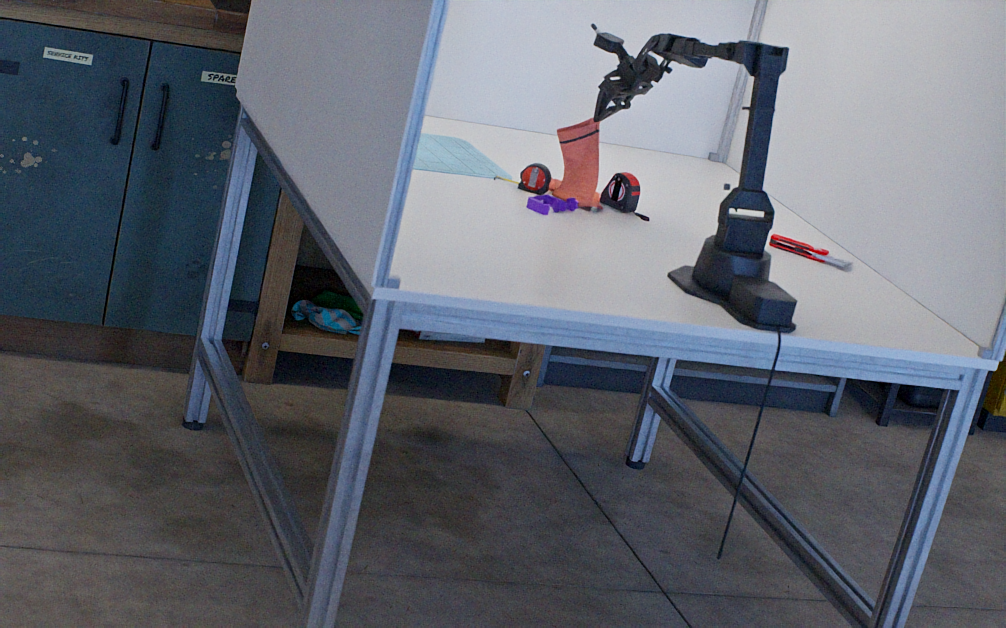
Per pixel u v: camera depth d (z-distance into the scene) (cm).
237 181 405.1
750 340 316.1
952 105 356.2
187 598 347.9
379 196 292.9
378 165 295.3
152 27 420.6
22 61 414.3
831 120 398.9
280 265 449.9
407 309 296.2
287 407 448.9
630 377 513.3
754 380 522.3
